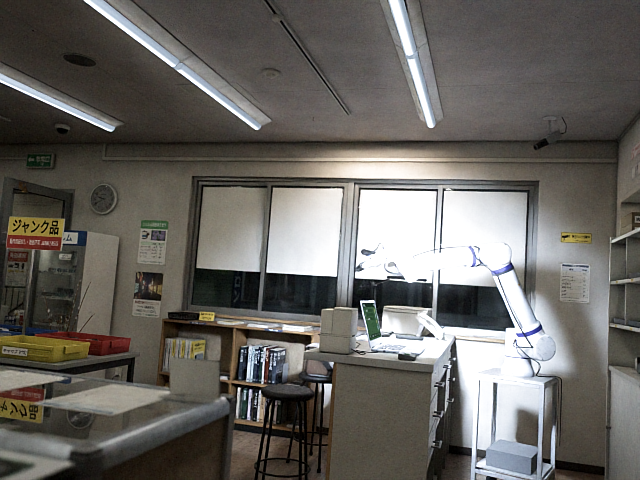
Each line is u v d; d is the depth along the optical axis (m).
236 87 3.731
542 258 4.382
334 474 2.559
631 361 3.167
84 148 5.672
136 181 5.463
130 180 5.483
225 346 5.014
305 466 3.356
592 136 4.265
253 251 5.146
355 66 3.249
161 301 5.248
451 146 4.669
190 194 5.296
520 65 3.076
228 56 3.233
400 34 2.638
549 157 4.449
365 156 4.862
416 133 4.511
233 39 3.002
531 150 4.492
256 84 3.655
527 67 3.096
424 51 2.933
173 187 5.345
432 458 2.866
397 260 3.134
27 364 3.012
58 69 3.635
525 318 3.287
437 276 4.635
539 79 3.250
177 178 5.343
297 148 5.042
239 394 4.723
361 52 3.052
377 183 4.881
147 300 5.289
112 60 3.417
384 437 2.517
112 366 3.447
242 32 2.910
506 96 3.557
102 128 5.042
